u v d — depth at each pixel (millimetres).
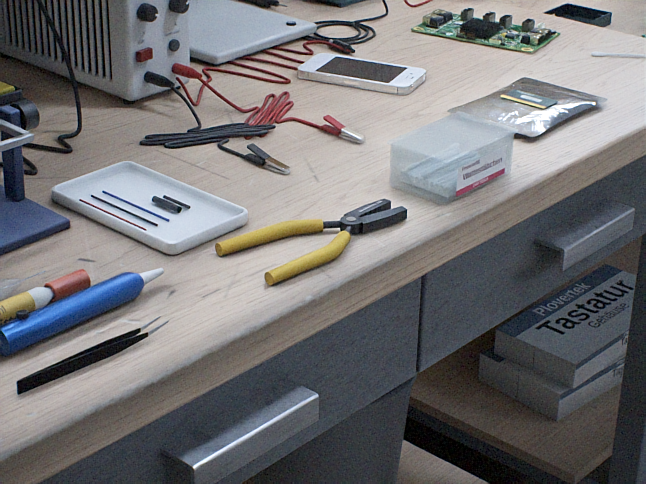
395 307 1097
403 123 1257
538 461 1940
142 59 1257
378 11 1593
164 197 1079
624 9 1838
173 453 919
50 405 811
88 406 811
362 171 1150
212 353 880
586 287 2217
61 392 825
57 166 1147
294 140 1212
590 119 1277
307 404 984
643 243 1529
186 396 874
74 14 1290
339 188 1117
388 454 1662
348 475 1637
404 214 1057
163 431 922
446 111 1289
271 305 931
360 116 1272
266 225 1048
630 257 2534
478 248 1169
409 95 1328
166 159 1166
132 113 1266
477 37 1497
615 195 1342
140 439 906
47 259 988
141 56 1255
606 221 1277
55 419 798
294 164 1161
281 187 1116
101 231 1032
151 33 1266
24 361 857
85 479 876
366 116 1272
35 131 1219
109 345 861
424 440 2280
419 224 1056
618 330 2089
